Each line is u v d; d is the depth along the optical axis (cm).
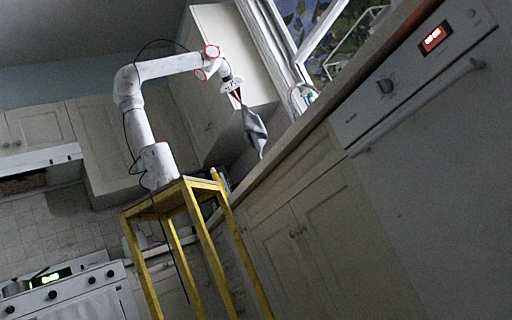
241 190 190.7
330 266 154.6
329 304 160.6
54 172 289.2
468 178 94.8
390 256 125.1
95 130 302.5
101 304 223.7
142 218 166.2
